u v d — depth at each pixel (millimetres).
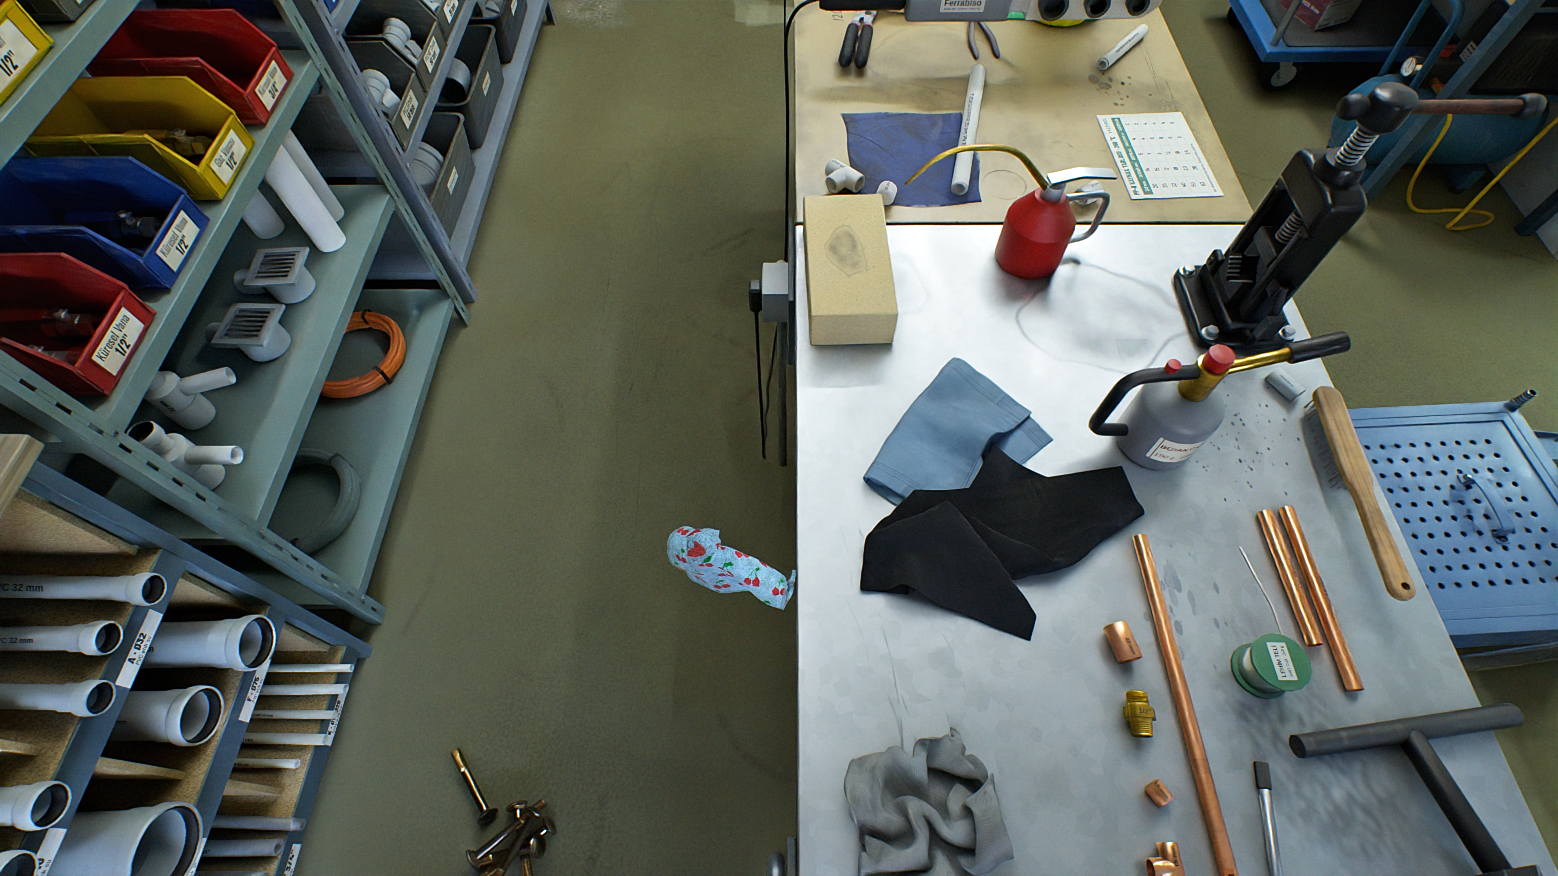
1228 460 866
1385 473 1611
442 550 1733
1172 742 708
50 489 909
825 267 949
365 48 1739
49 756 927
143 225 1119
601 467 1844
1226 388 918
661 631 1629
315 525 1638
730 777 1475
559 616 1648
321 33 1450
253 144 1275
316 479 1698
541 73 2695
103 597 1010
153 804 1134
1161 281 1011
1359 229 2243
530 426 1908
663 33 2819
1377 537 774
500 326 2082
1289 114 2529
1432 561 1506
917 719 721
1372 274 2148
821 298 922
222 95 1250
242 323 1394
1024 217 955
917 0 1167
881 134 1176
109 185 1109
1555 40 1917
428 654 1608
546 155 2459
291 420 1363
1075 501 836
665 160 2440
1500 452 1635
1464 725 693
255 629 1255
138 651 1032
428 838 1425
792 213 2304
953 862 646
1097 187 1070
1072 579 793
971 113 1162
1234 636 759
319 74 1426
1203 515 830
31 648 974
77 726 946
